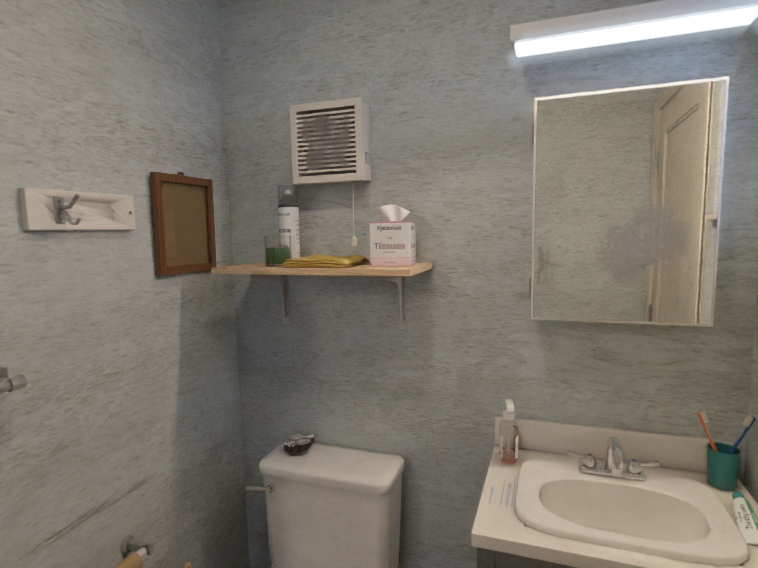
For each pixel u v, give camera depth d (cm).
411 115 143.0
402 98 143.3
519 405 142.2
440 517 154.9
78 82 114.3
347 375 160.4
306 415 167.6
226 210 166.7
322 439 166.6
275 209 162.2
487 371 144.2
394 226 131.6
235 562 175.8
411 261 134.6
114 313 124.8
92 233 118.4
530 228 135.3
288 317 164.9
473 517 151.1
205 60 155.3
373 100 146.3
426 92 140.7
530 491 115.7
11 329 101.2
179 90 144.9
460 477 151.0
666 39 119.4
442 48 137.7
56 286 110.1
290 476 147.2
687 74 118.7
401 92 143.2
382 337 154.5
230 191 167.4
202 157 154.8
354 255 145.4
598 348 133.0
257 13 156.0
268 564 181.0
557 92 129.0
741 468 124.7
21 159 102.4
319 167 146.2
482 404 145.9
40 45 105.8
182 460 149.1
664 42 119.6
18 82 101.6
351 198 152.5
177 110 144.2
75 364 114.9
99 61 119.4
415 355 151.4
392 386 155.3
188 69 148.2
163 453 141.7
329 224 156.1
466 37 135.2
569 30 112.4
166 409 142.5
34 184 105.1
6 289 100.1
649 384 129.7
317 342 162.8
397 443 157.0
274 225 163.1
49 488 109.6
